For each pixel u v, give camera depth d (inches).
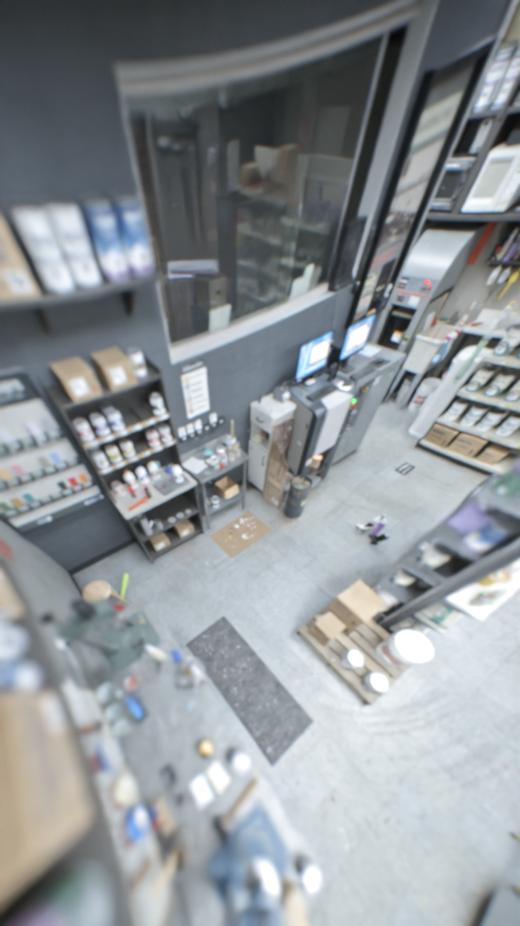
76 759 30.93
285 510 145.73
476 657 105.48
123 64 62.24
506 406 141.28
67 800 26.71
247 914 38.71
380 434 183.80
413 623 103.54
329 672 103.07
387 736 92.18
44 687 35.07
